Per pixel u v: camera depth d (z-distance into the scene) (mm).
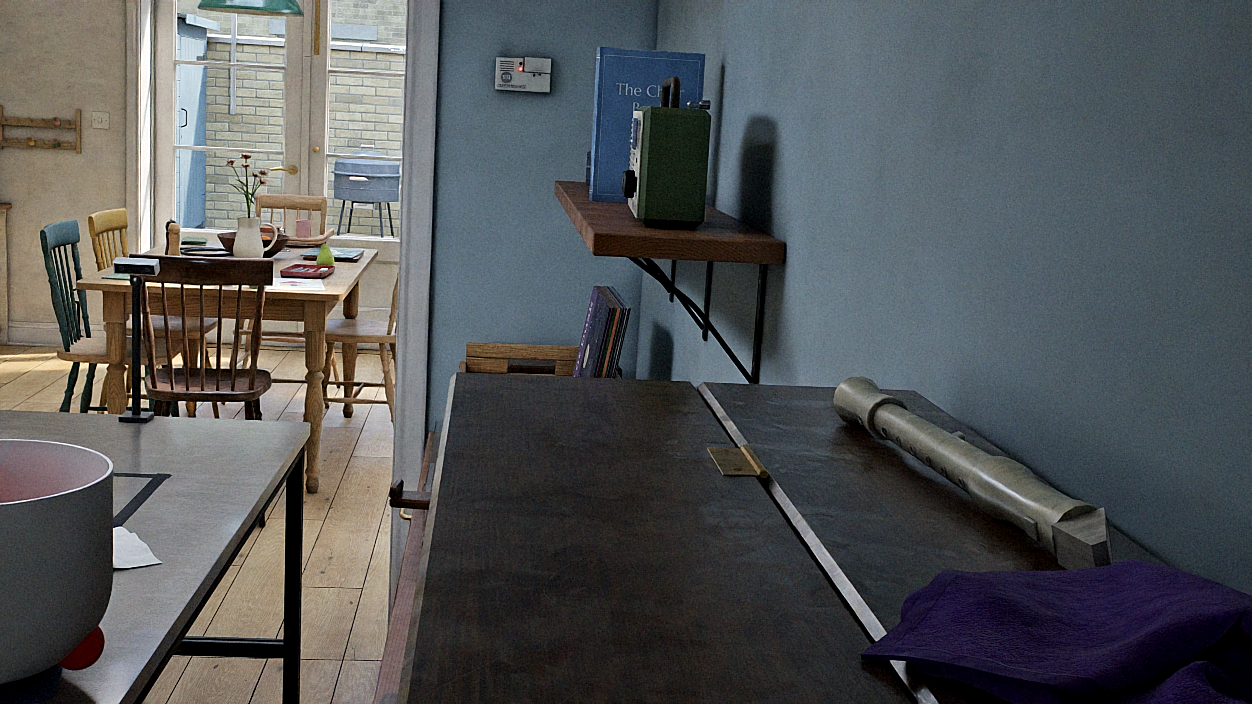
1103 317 804
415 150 3147
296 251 5988
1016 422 929
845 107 1421
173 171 7611
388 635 1820
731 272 2051
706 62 2386
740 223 1925
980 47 1029
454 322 3241
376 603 3978
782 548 643
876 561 632
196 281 4387
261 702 3292
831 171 1468
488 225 3209
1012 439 935
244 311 4881
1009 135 963
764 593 581
